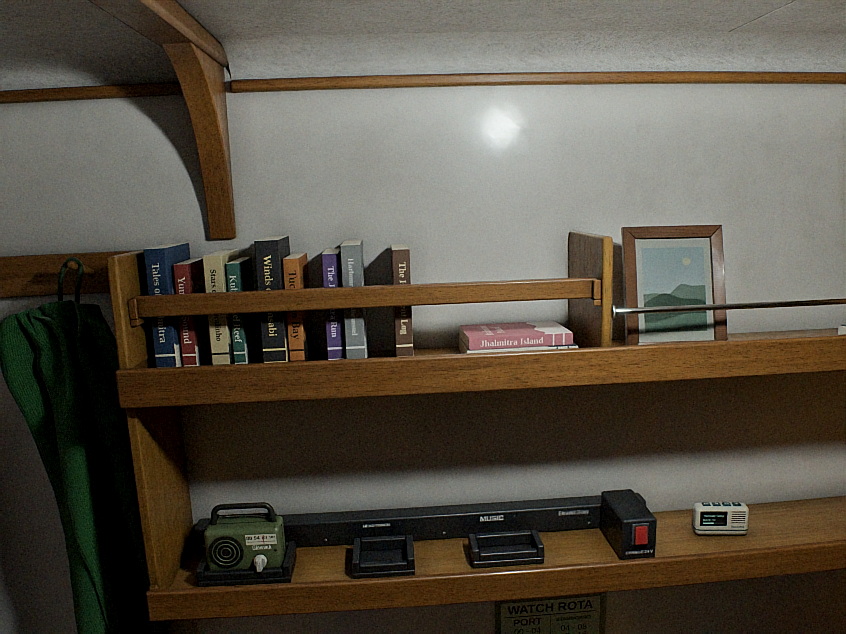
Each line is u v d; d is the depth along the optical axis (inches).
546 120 43.97
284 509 47.66
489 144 44.01
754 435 49.11
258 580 41.53
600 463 48.65
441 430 47.36
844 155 45.73
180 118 42.40
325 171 43.62
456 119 43.58
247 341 41.30
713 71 43.56
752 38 42.01
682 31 40.65
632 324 41.83
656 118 44.42
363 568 41.84
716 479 49.54
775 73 43.77
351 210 44.19
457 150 43.94
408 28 38.50
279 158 43.27
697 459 49.13
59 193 42.71
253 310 38.10
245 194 43.54
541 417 47.69
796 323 47.73
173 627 48.79
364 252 44.74
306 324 42.14
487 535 44.51
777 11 36.03
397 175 43.98
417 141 43.67
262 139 42.99
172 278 39.59
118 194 42.98
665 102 44.26
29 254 43.27
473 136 43.85
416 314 45.74
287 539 45.90
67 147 42.23
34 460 45.79
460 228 44.88
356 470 47.48
